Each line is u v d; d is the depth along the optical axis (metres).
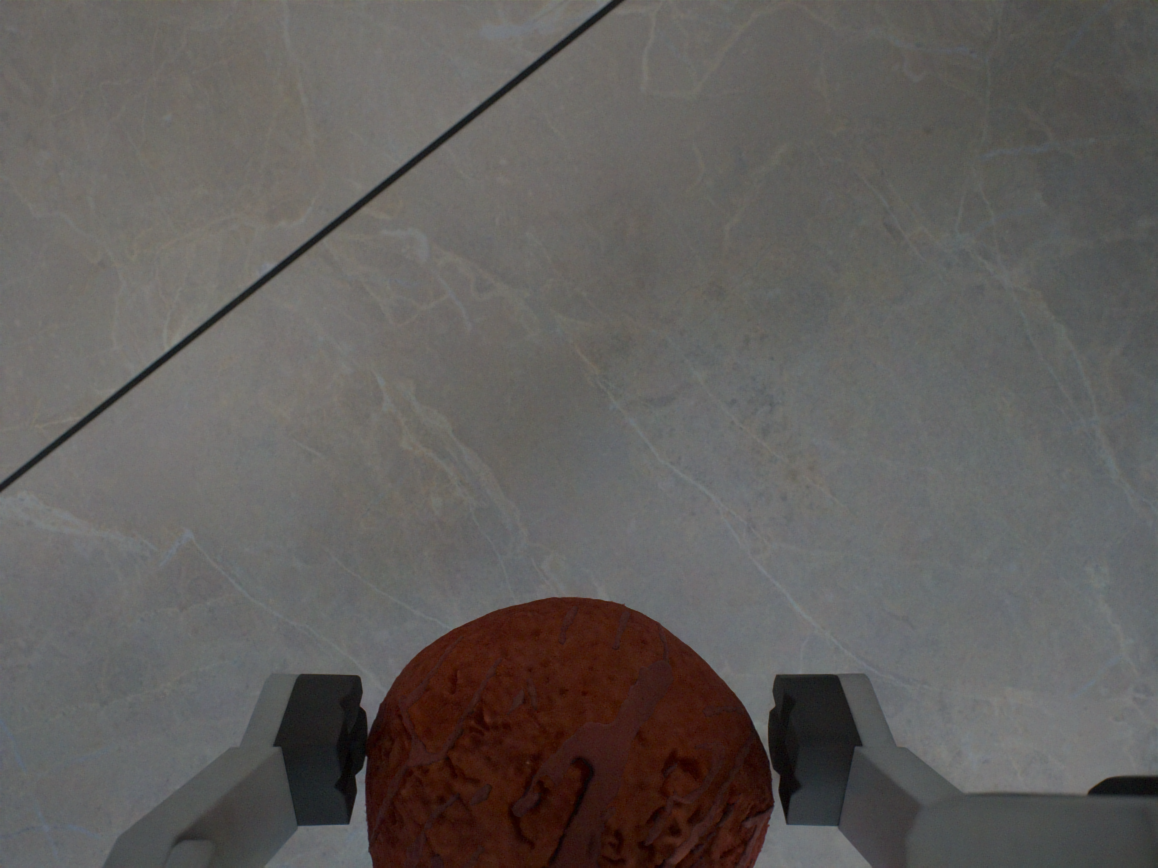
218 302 0.220
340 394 0.219
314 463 0.220
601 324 0.214
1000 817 0.072
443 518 0.219
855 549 0.212
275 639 0.223
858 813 0.142
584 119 0.212
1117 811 0.068
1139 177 0.204
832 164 0.208
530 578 0.218
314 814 0.147
